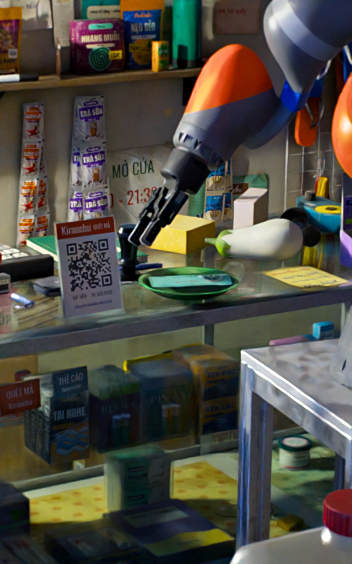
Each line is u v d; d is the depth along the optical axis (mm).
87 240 2684
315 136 4471
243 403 2588
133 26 4129
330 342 2621
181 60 4162
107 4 4108
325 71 4391
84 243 2681
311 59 2717
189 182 2794
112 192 4248
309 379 2452
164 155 4300
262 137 2831
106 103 4180
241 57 2798
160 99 4256
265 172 4478
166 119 4280
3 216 4111
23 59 4034
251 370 2550
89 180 4184
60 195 4178
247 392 2570
